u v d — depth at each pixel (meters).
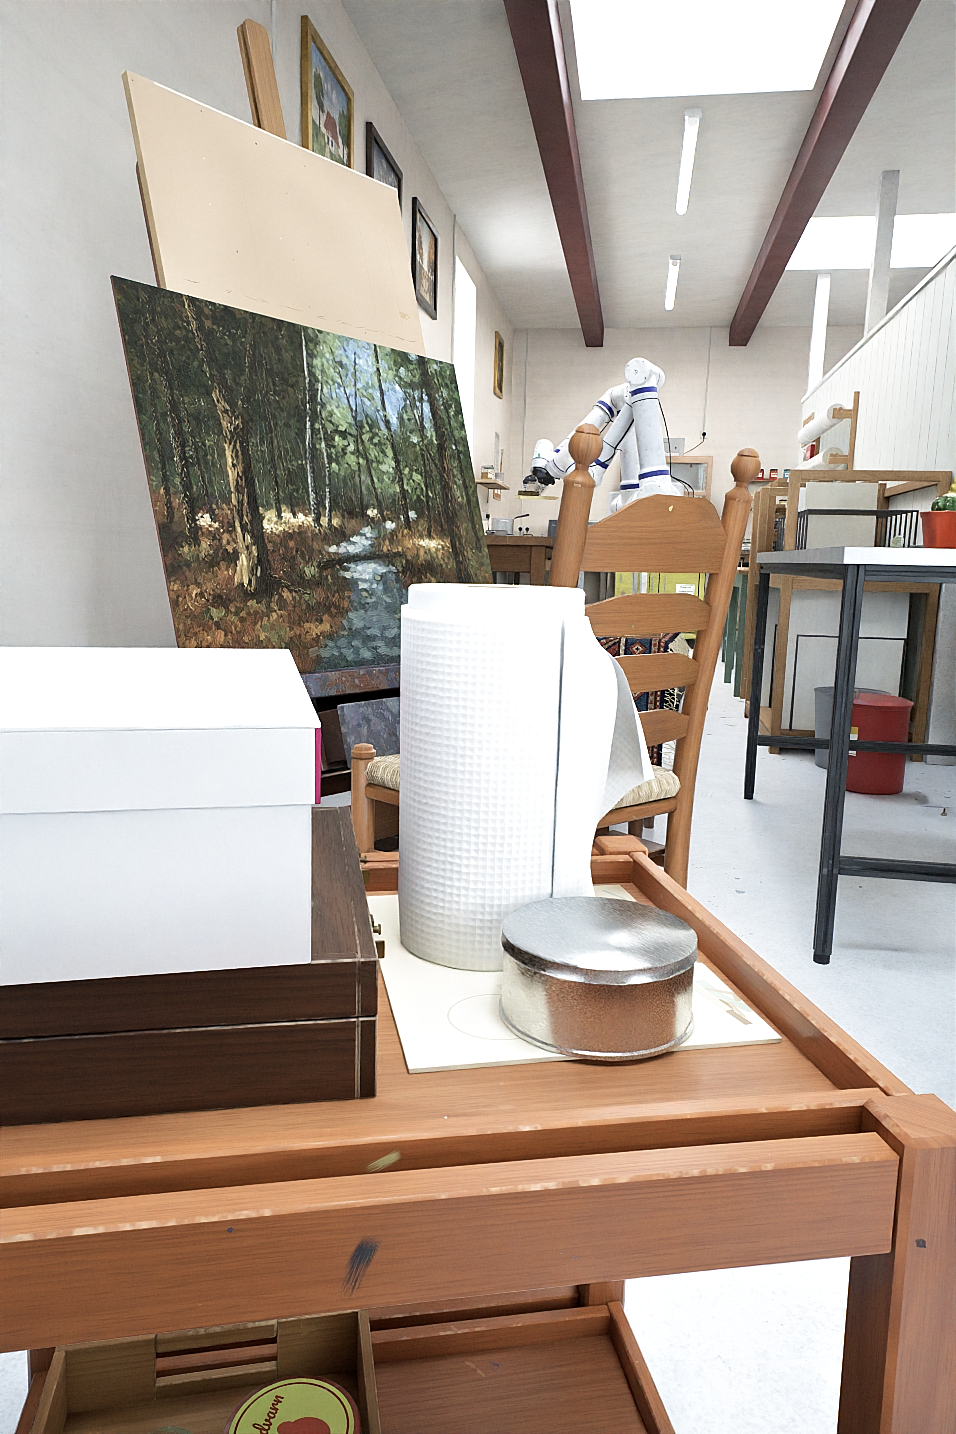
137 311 1.791
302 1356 0.786
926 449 4.249
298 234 2.132
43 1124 0.439
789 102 4.699
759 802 3.284
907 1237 0.407
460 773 0.584
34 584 2.130
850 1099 0.440
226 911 0.434
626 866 0.783
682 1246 0.393
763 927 2.156
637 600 1.315
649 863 0.765
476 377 7.479
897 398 4.786
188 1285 0.358
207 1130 0.437
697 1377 0.970
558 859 0.604
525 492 5.320
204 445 1.859
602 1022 0.498
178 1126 0.439
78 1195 0.381
